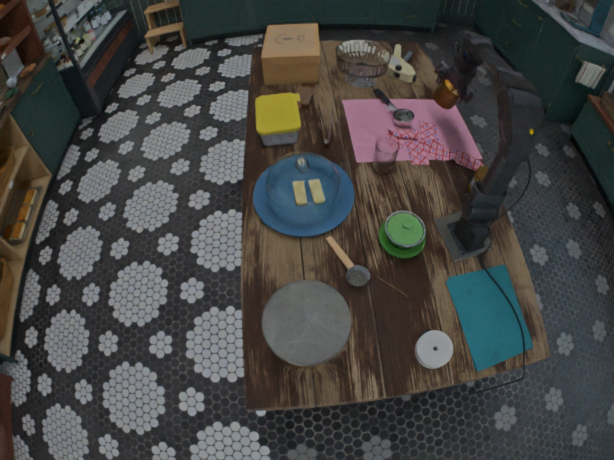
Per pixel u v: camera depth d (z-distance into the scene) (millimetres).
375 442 1313
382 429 1343
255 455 1279
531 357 724
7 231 1654
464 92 930
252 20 2717
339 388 709
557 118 2377
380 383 713
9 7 1081
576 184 2047
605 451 1127
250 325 779
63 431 1223
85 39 2099
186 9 2480
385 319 787
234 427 1340
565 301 1614
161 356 1488
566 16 1751
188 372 1458
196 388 1422
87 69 2050
